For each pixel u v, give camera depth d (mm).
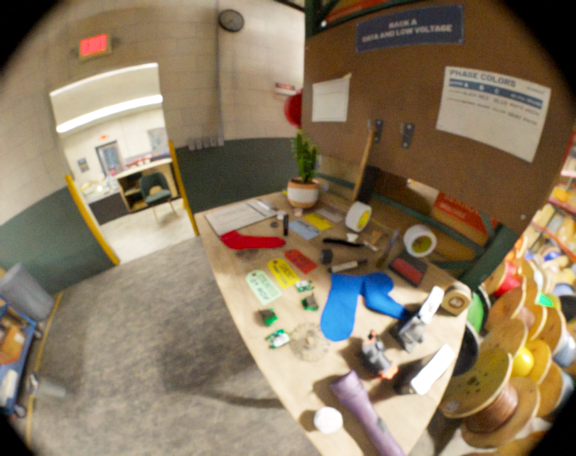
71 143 2513
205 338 988
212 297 1291
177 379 714
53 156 551
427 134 329
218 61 1024
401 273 388
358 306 332
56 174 643
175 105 1108
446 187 344
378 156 510
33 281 582
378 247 483
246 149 1829
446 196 417
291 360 244
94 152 3327
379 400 168
